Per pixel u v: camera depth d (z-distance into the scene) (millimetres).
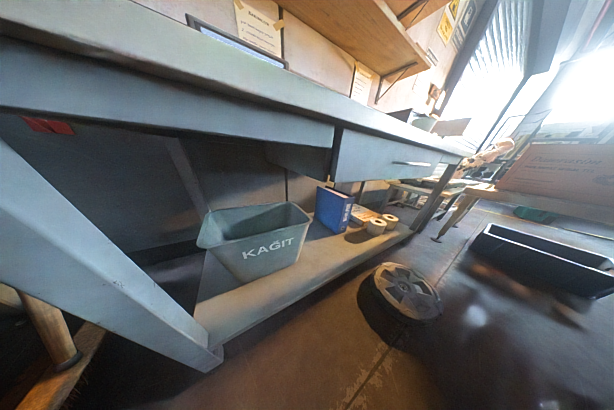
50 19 64
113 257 150
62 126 367
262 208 529
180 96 108
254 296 414
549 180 708
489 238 925
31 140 357
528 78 2231
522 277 791
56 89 82
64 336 276
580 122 3526
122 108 97
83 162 416
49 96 82
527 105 3518
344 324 493
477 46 1050
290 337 446
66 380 290
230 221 481
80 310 140
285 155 398
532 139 2508
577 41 2988
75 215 125
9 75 74
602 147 592
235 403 322
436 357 430
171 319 214
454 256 921
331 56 627
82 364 313
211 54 93
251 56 104
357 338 458
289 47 535
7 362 350
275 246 406
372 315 530
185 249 707
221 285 437
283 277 485
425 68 710
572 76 3493
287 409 321
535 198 683
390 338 466
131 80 94
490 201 2623
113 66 88
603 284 647
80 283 130
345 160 236
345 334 466
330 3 447
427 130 426
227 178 648
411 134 274
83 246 126
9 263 102
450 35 946
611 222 562
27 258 106
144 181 505
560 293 706
